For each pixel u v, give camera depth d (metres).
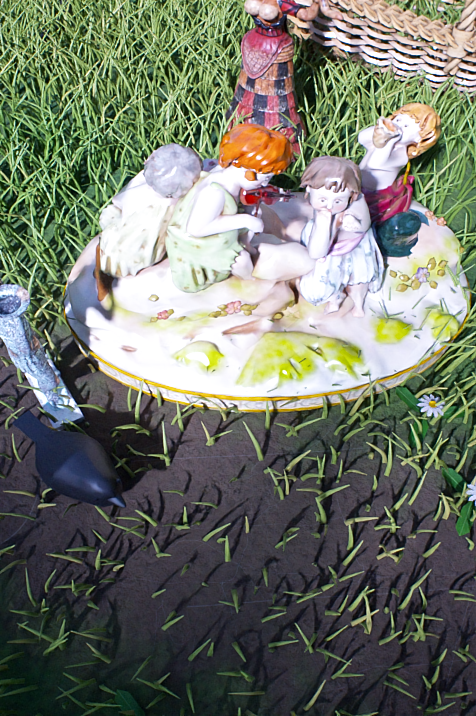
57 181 0.553
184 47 0.662
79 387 0.456
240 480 0.417
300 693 0.345
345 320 0.442
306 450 0.429
